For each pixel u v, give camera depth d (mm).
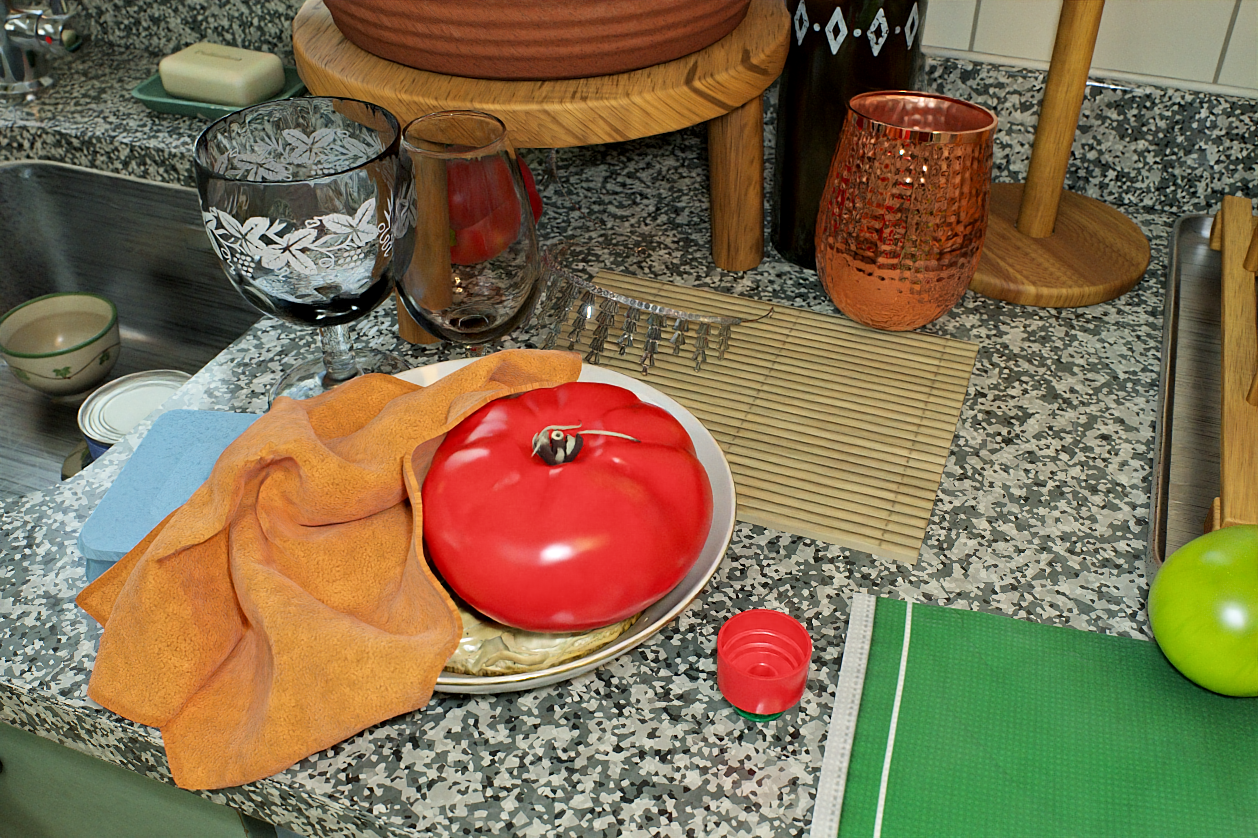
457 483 408
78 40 920
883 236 615
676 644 493
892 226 611
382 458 467
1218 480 569
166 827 572
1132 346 665
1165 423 580
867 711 455
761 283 719
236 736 446
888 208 609
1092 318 687
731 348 657
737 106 601
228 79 893
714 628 500
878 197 610
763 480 569
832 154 641
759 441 592
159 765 466
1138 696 461
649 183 824
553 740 455
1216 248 714
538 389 449
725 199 701
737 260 723
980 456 589
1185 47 739
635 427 431
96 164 905
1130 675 470
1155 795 426
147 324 984
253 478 482
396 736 457
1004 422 611
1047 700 460
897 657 475
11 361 886
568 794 436
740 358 649
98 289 987
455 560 401
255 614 441
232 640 477
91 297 943
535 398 443
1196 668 442
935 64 789
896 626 489
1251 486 506
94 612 492
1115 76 759
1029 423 610
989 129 602
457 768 445
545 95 561
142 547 487
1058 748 443
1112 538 542
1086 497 565
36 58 947
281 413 486
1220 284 711
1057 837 415
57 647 493
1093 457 588
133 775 552
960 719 452
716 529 478
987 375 643
